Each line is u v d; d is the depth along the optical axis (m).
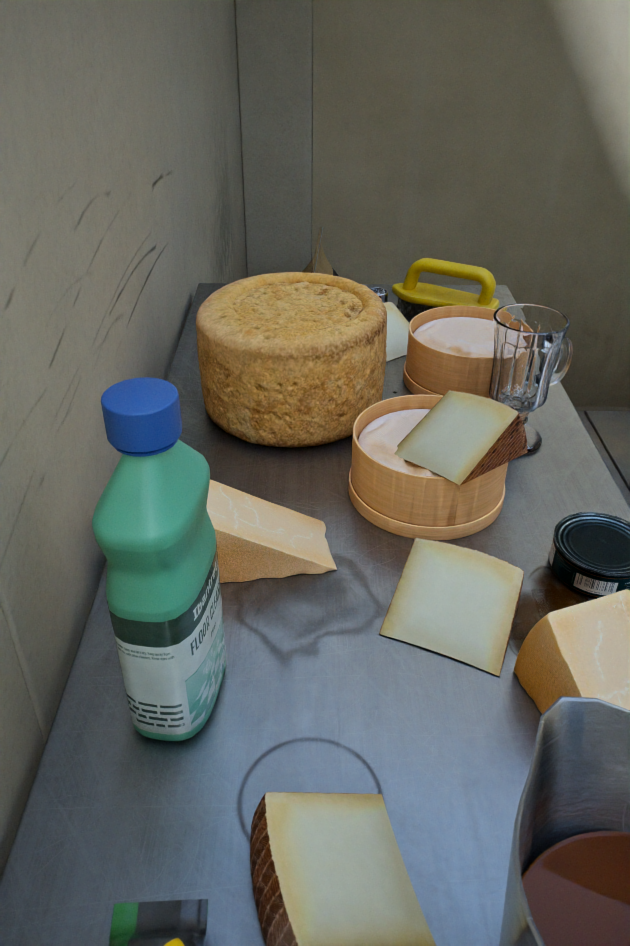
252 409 0.822
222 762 0.526
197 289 1.234
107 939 0.433
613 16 1.952
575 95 2.056
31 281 0.542
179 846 0.478
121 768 0.522
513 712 0.563
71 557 0.635
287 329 0.803
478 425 0.704
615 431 2.497
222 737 0.543
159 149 0.994
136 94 0.862
